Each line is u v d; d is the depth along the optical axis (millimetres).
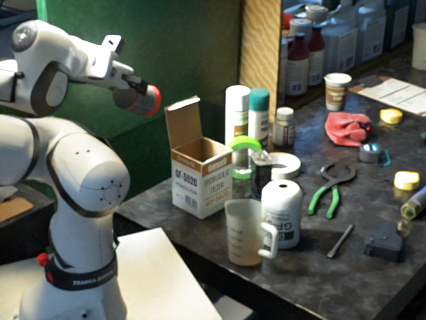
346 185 1825
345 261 1514
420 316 2408
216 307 2750
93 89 1832
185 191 1680
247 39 2277
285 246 1549
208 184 1642
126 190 1083
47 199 1636
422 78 2568
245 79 2346
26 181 1986
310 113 2263
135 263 1441
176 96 2119
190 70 2130
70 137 1107
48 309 1191
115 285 1247
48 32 1286
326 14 2859
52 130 1114
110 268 1210
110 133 1941
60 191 1077
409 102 2343
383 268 1492
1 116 1025
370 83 2479
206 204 1662
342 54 2616
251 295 1470
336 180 1829
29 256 1673
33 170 1111
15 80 1299
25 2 7124
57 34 1306
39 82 1286
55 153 1092
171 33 2002
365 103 2344
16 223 1560
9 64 1346
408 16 3043
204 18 2098
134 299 1334
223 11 2160
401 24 2963
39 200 1632
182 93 2137
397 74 2607
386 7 2862
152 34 1940
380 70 2647
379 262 1512
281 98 2368
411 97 2385
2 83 1326
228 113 1827
